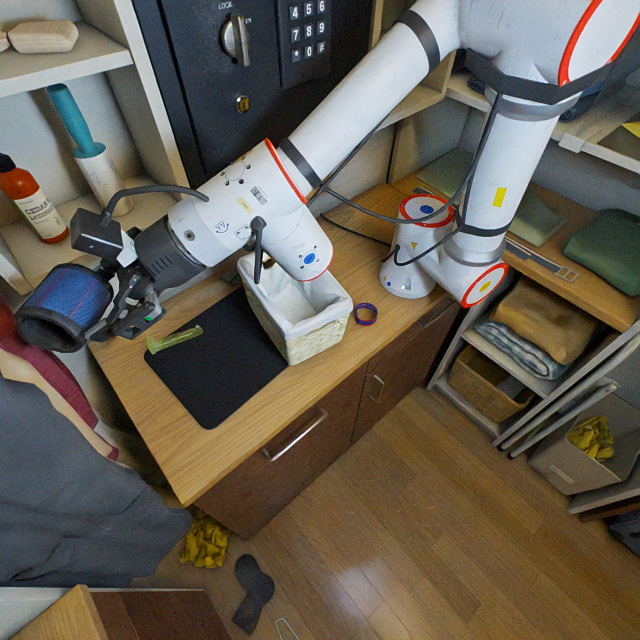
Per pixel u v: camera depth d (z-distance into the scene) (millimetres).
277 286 878
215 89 530
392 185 1211
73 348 444
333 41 610
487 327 1296
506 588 1294
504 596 1280
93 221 373
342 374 790
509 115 468
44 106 534
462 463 1549
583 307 931
